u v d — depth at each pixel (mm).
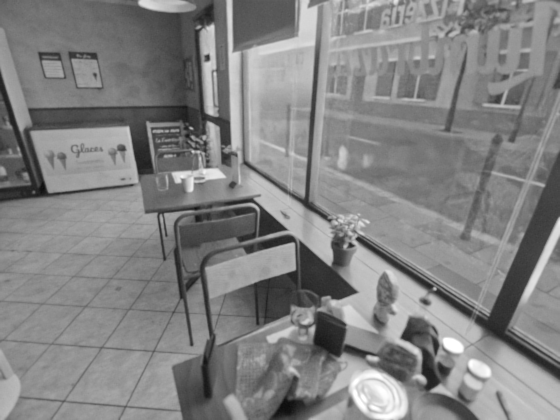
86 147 3617
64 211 3266
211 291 1052
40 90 3712
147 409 1305
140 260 2403
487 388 663
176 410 1307
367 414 493
